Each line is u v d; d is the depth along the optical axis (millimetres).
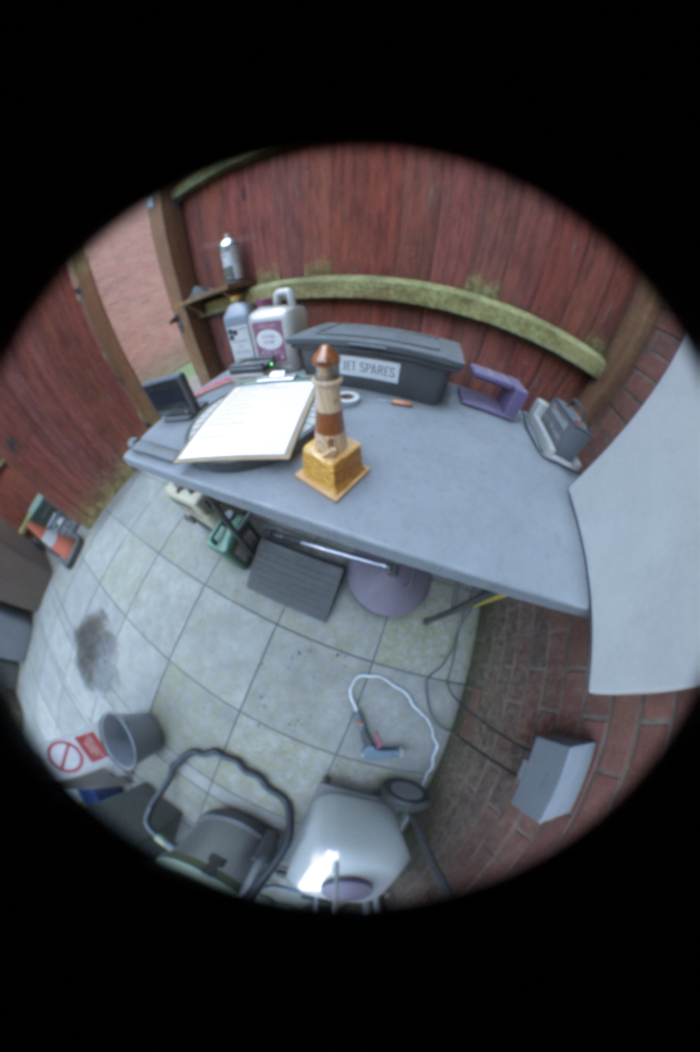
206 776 457
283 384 421
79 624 696
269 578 927
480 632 810
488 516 283
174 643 771
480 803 249
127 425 1064
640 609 112
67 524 942
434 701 701
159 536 1060
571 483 337
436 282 356
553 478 338
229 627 843
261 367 443
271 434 321
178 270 321
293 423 335
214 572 971
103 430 891
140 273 1007
